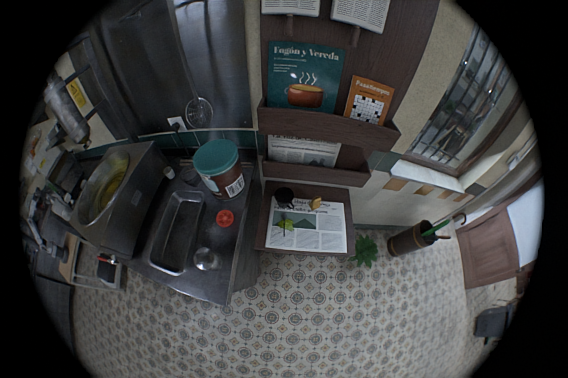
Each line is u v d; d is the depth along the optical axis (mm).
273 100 414
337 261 1305
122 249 359
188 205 568
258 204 893
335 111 455
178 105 463
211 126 565
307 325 1005
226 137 625
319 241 704
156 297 1002
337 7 147
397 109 385
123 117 419
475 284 748
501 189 599
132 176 412
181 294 1068
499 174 373
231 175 484
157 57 270
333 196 835
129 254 392
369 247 1162
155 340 746
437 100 301
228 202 584
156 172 549
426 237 861
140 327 775
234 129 588
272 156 631
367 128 402
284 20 219
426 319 867
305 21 217
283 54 302
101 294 805
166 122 531
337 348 868
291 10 171
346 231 731
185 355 737
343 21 178
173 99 435
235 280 496
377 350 799
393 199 915
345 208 799
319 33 242
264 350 872
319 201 712
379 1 99
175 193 533
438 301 947
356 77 330
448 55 145
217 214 556
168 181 629
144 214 492
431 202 878
